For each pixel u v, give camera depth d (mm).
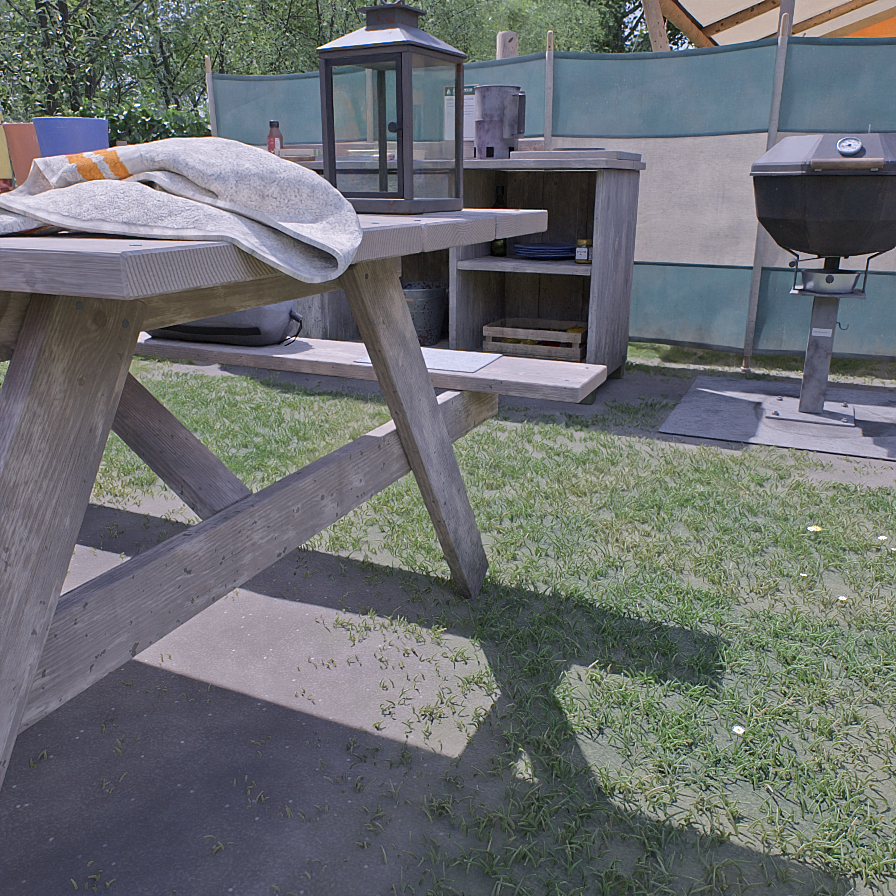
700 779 1121
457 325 3184
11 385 644
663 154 3421
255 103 4172
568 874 981
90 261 475
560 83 3550
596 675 1349
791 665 1381
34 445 650
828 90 3128
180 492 996
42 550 670
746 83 3249
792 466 2375
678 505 2098
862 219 2462
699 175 3395
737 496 2131
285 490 1031
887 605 1578
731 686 1323
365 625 1527
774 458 2440
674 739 1197
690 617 1550
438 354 1669
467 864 992
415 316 3371
